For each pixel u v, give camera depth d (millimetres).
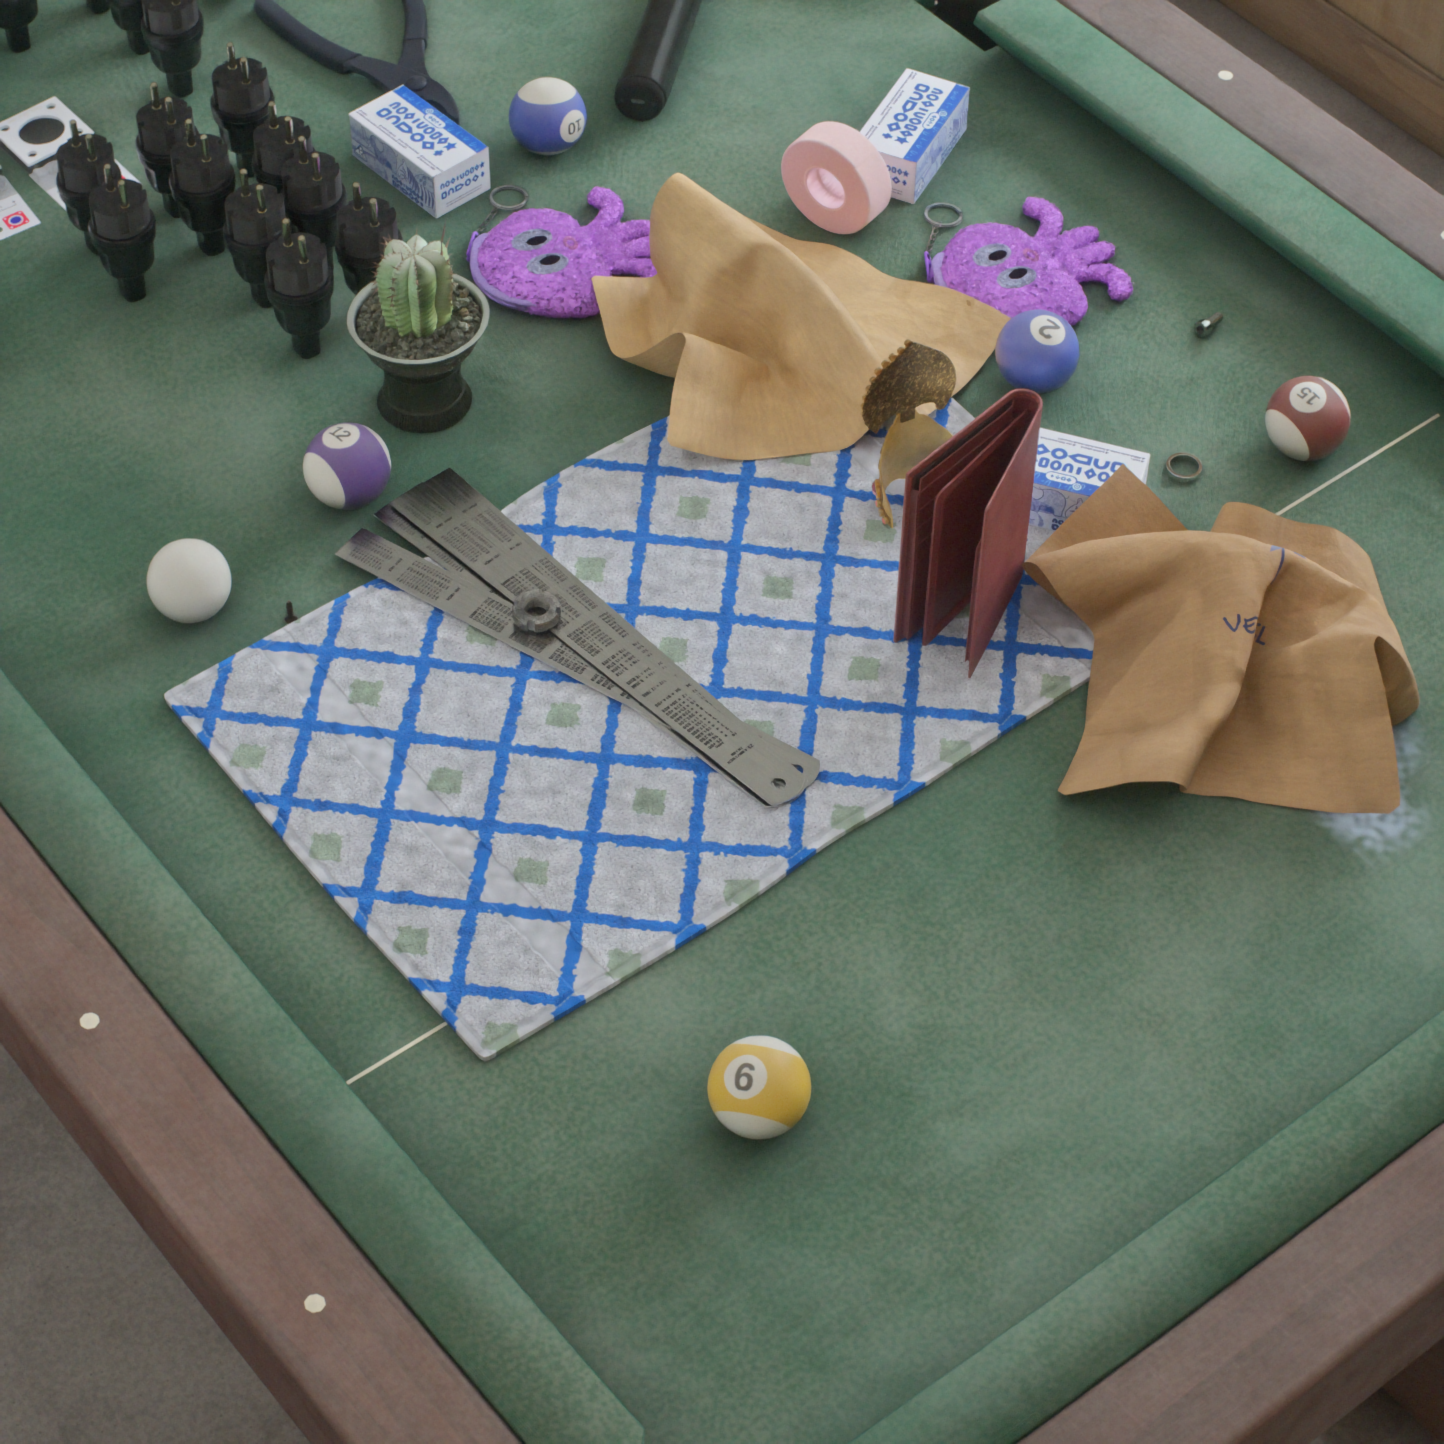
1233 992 1608
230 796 1682
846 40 2122
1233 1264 1451
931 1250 1506
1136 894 1649
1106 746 1692
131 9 2063
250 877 1646
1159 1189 1530
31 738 1652
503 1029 1581
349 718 1714
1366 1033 1592
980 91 2088
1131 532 1780
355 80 2087
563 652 1743
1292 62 3415
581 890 1640
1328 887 1653
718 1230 1511
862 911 1639
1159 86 2026
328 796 1678
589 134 2051
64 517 1816
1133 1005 1602
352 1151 1487
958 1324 1479
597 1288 1489
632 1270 1496
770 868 1651
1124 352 1922
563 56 2106
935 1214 1519
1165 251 1985
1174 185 2028
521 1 2146
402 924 1623
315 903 1636
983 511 1722
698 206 1870
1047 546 1782
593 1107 1557
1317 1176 1484
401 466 1847
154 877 1594
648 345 1910
